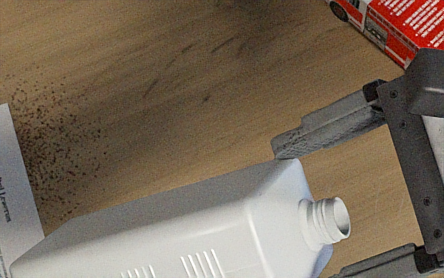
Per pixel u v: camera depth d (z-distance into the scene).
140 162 0.861
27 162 0.864
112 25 0.916
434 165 0.506
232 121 0.875
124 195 0.850
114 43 0.909
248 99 0.883
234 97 0.884
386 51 0.884
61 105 0.885
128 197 0.849
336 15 0.912
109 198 0.849
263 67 0.895
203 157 0.862
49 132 0.875
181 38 0.909
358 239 0.829
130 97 0.886
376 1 0.849
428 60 0.434
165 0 0.925
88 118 0.879
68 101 0.886
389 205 0.840
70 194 0.851
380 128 0.869
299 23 0.912
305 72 0.892
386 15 0.843
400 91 0.521
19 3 0.928
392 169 0.853
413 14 0.843
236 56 0.900
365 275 0.534
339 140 0.579
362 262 0.538
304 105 0.879
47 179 0.857
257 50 0.902
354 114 0.549
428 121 0.509
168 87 0.889
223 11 0.919
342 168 0.855
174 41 0.908
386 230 0.832
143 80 0.893
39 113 0.882
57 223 0.841
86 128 0.876
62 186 0.854
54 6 0.926
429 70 0.431
